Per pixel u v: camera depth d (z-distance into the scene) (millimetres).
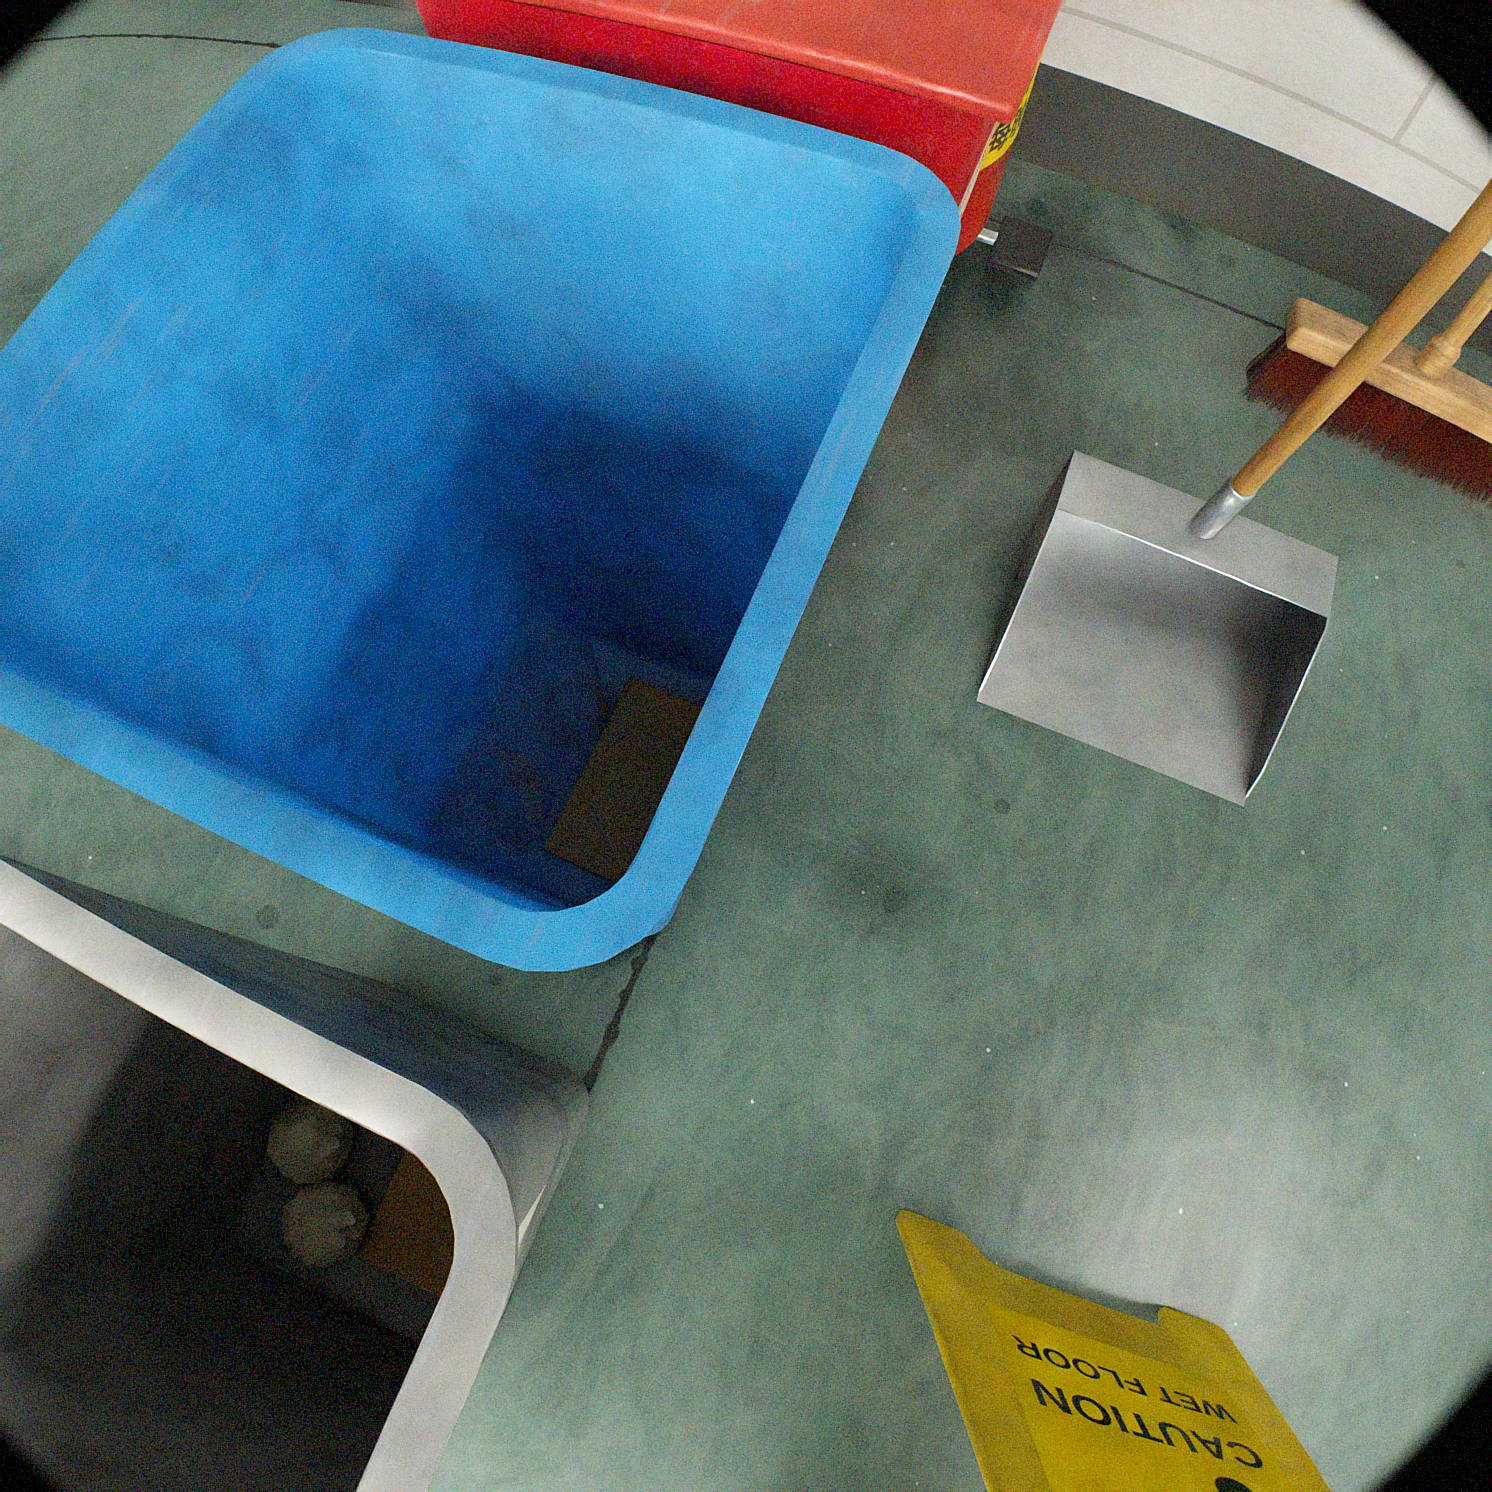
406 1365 601
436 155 381
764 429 472
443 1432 194
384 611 585
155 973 226
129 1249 535
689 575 648
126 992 224
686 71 366
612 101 326
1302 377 853
